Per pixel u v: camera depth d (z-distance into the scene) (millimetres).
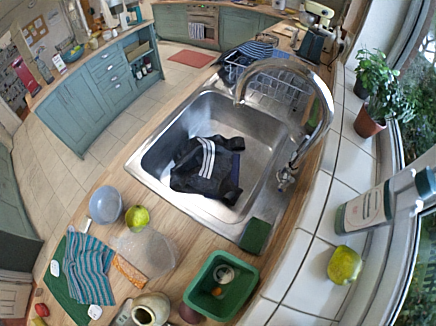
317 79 230
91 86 1256
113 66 1333
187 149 752
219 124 842
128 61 1535
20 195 1324
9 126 1675
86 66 1084
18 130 1902
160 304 286
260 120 698
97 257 379
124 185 516
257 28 1829
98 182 518
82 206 476
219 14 1874
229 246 442
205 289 384
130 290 371
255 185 702
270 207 489
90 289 350
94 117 1486
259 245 411
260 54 701
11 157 1611
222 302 349
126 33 1201
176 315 347
